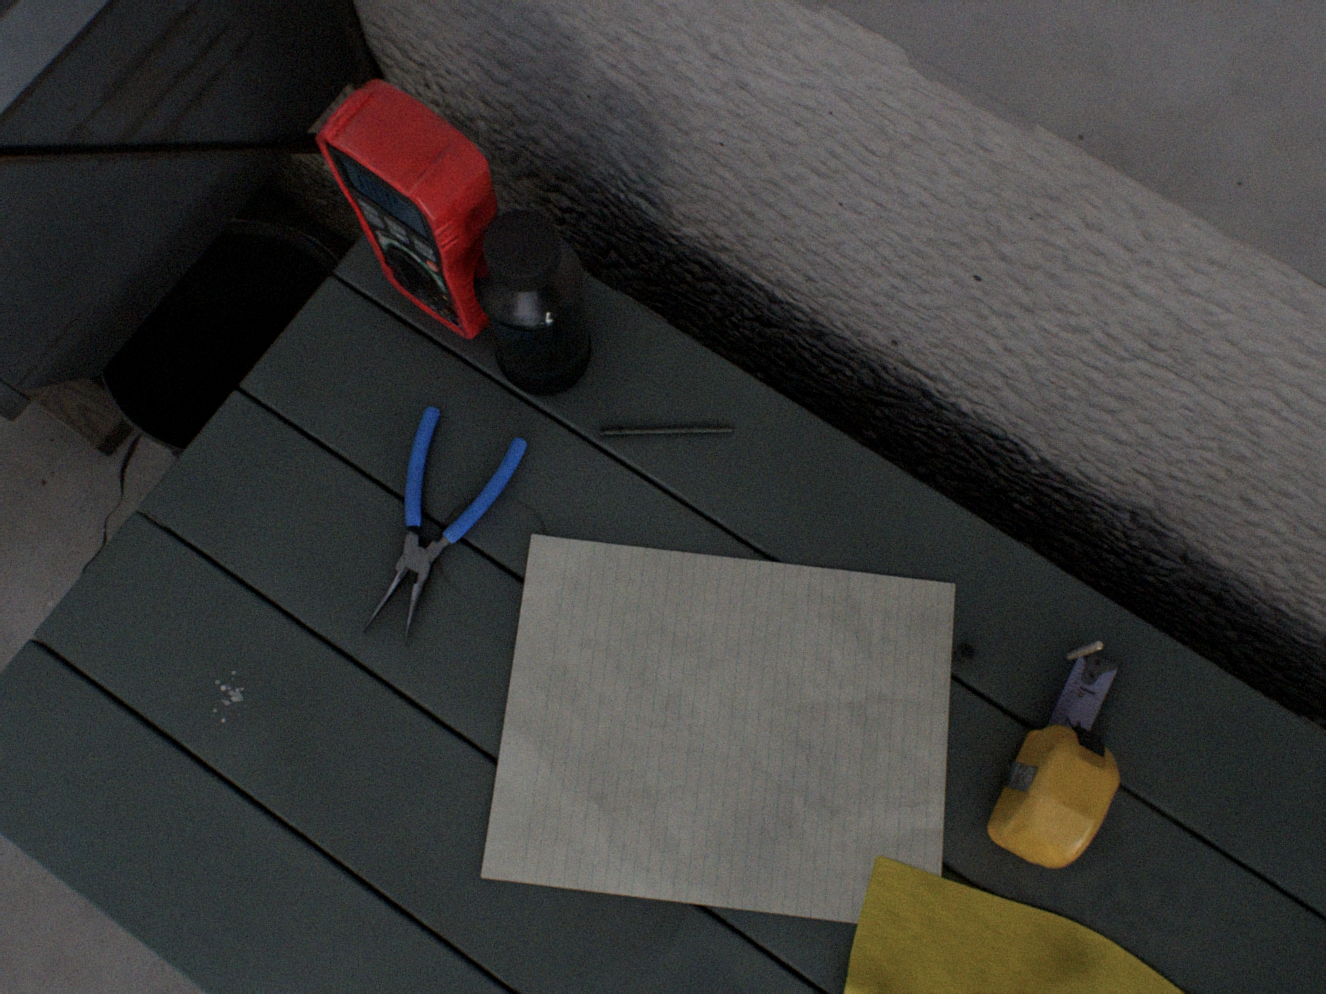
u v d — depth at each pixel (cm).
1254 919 68.6
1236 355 58.9
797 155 67.1
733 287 87.6
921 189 62.7
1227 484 69.8
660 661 72.3
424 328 78.2
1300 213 48.3
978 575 74.0
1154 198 52.9
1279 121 45.0
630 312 78.7
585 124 79.3
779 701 71.6
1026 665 72.5
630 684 71.9
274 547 74.0
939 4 50.4
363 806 69.8
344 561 73.8
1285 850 69.7
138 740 70.7
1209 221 51.9
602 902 68.5
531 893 68.6
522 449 75.1
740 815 69.8
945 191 61.6
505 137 88.3
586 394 77.0
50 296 75.4
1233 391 61.7
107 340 83.0
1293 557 72.4
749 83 64.0
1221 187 49.7
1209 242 53.2
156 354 119.7
